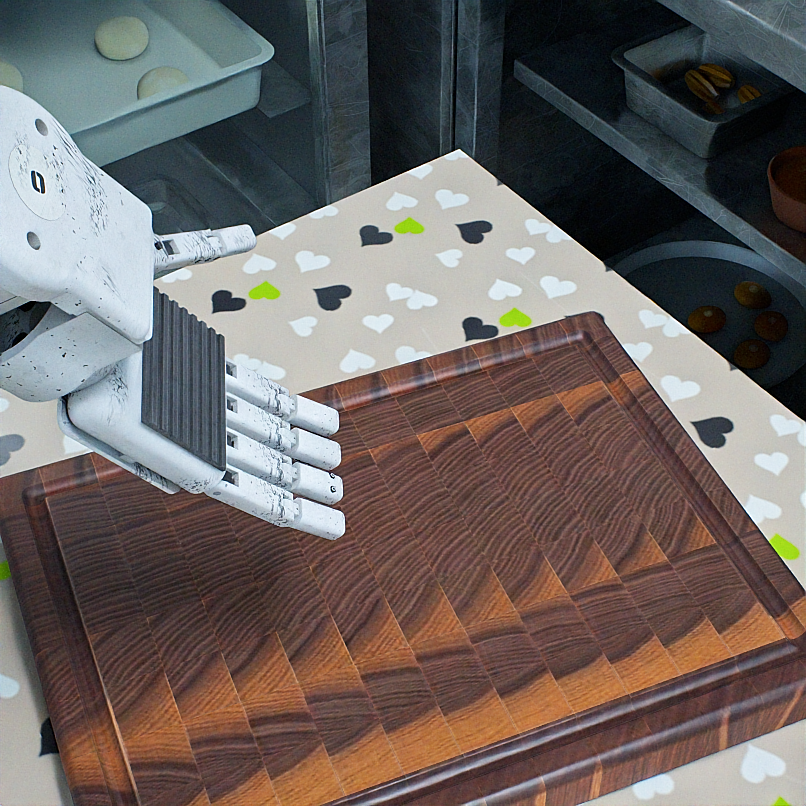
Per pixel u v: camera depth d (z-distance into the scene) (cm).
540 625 83.7
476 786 76.4
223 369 69.1
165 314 66.2
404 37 177.1
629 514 89.5
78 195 56.2
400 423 95.0
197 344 68.1
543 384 97.5
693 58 168.2
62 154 56.1
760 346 192.1
